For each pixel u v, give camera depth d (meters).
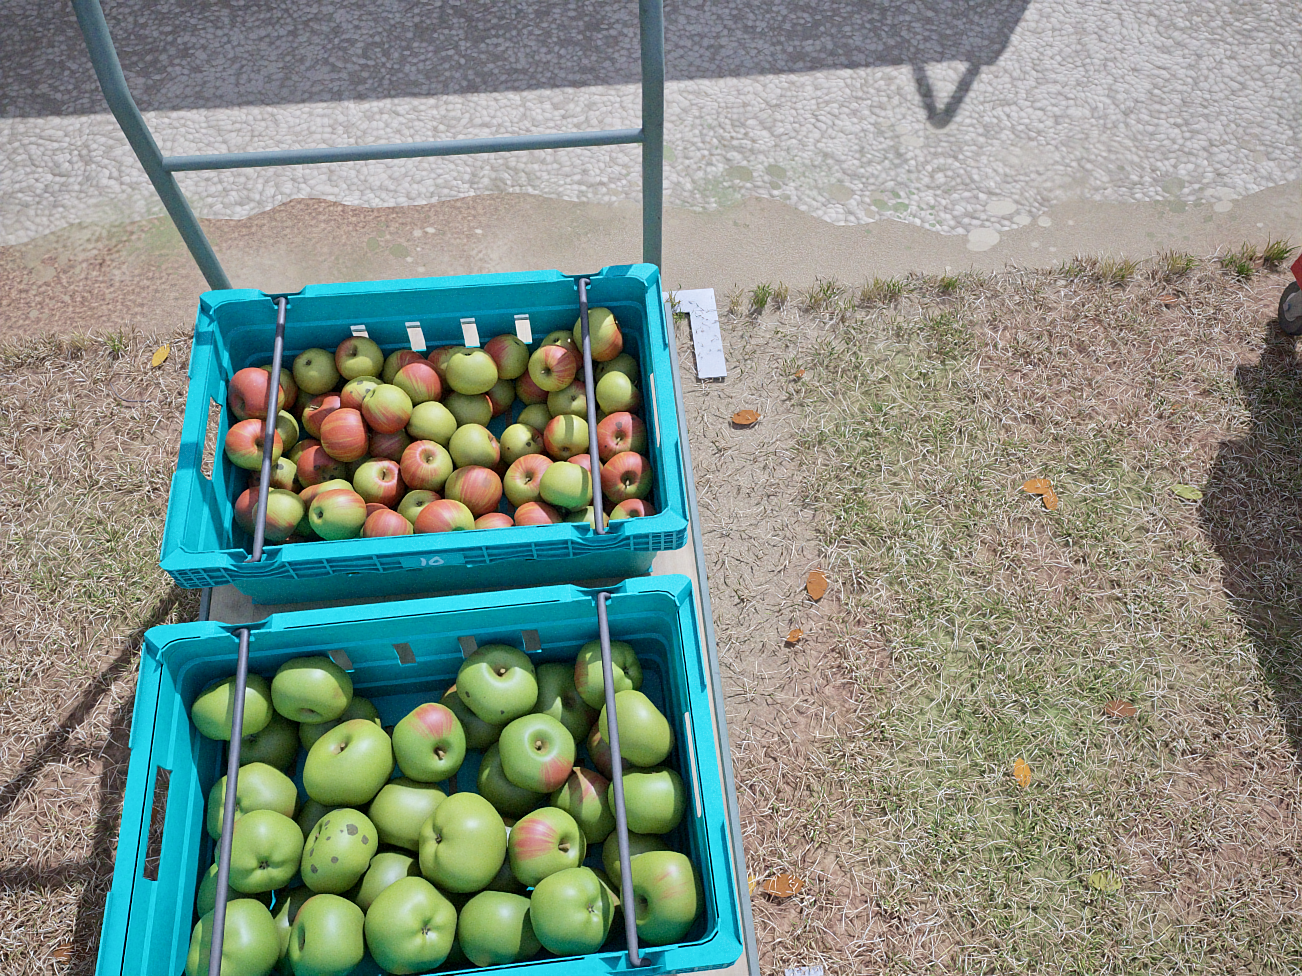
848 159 2.163
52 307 1.971
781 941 1.451
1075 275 2.010
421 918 1.070
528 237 2.059
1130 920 1.459
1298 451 1.819
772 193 2.117
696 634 1.175
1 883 1.484
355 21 2.363
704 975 1.179
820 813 1.523
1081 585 1.709
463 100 2.244
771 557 1.732
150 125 2.202
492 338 1.459
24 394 1.884
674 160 2.161
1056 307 1.984
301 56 2.307
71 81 2.263
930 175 2.141
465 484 1.326
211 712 1.169
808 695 1.612
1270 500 1.786
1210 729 1.596
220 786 1.179
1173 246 2.049
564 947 1.052
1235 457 1.826
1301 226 2.072
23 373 1.906
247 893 1.114
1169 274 2.009
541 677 1.249
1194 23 2.359
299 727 1.259
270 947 1.084
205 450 1.829
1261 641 1.664
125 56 2.302
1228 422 1.851
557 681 1.247
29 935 1.457
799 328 1.960
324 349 1.472
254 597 1.368
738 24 2.362
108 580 1.703
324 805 1.197
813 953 1.432
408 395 1.389
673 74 2.284
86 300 1.980
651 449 1.395
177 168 1.290
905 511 1.768
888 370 1.904
